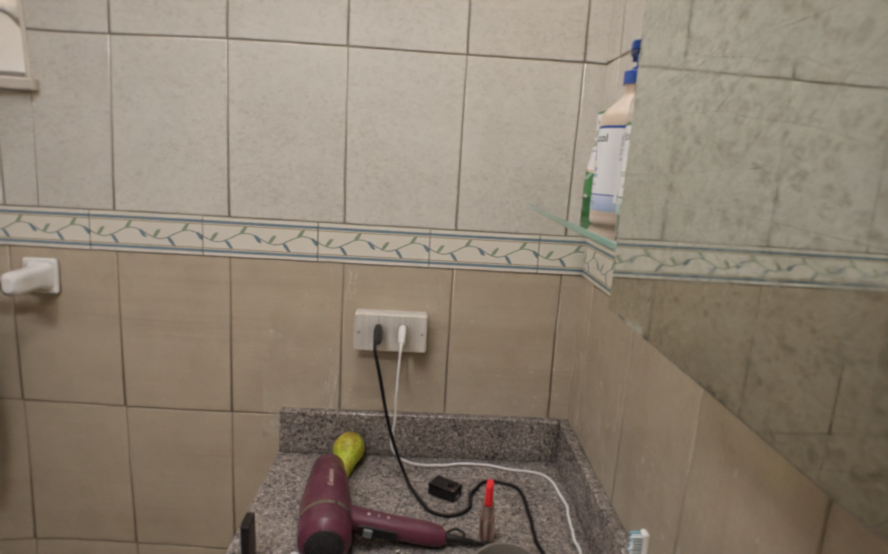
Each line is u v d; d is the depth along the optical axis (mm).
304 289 1048
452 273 1053
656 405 704
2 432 1087
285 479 1000
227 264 1035
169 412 1087
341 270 1043
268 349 1068
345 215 1026
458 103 992
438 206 1025
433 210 1027
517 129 1003
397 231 1031
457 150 1007
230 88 976
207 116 983
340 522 785
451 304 1065
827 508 397
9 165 989
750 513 490
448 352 1083
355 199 1018
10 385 1068
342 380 1085
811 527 411
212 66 968
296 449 1088
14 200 1001
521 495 987
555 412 1111
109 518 1129
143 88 971
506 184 1021
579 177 1023
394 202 1022
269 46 964
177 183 1004
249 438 1103
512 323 1073
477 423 1089
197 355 1067
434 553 835
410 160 1008
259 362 1073
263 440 1104
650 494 706
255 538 807
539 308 1069
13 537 1131
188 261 1032
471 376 1091
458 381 1093
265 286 1045
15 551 1137
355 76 978
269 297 1049
